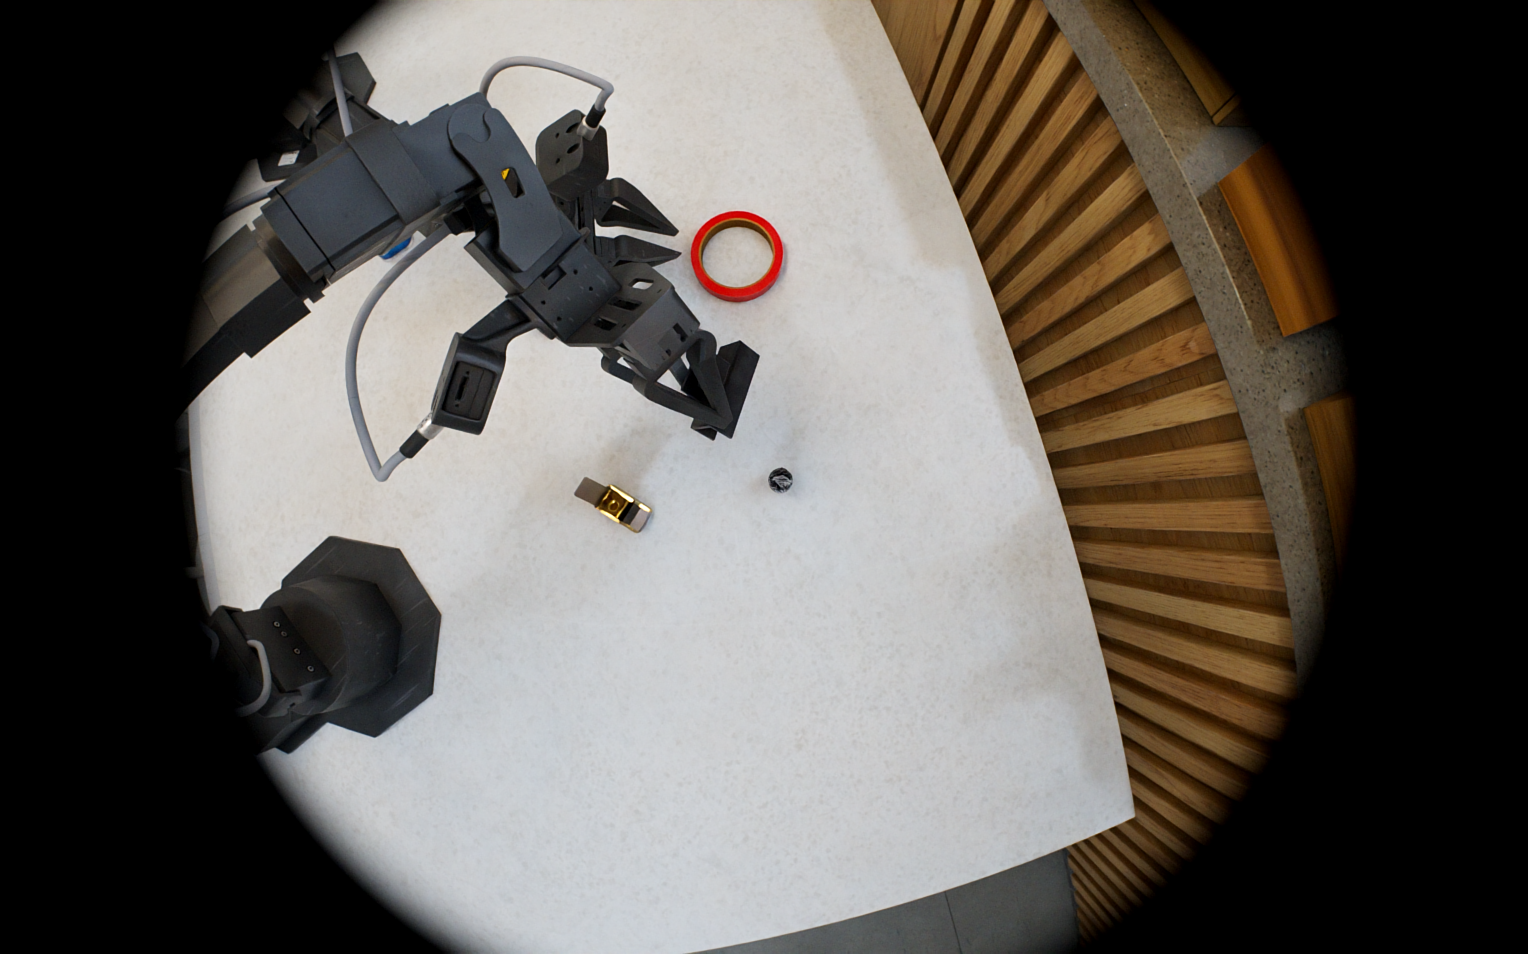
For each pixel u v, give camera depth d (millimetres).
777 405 525
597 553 510
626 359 290
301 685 380
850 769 485
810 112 561
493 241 244
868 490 514
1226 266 337
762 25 576
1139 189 435
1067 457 729
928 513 511
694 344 306
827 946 1098
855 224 545
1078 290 570
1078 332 594
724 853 477
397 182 188
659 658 499
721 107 563
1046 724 487
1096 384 589
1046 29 474
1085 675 492
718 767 486
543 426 525
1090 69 391
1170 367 468
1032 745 485
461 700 495
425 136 208
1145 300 475
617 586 507
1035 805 478
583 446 522
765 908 470
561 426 525
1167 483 541
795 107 562
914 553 507
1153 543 589
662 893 472
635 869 475
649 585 506
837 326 533
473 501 517
